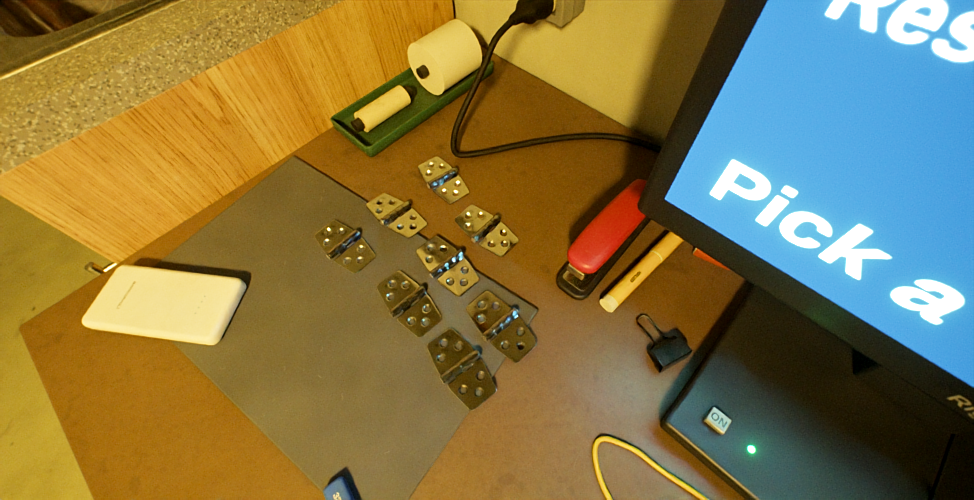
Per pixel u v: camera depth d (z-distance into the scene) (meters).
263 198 0.495
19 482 1.003
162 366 0.395
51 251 1.355
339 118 0.556
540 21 0.556
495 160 0.522
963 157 0.177
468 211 0.478
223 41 0.437
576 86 0.585
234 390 0.377
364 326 0.406
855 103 0.191
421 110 0.570
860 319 0.263
